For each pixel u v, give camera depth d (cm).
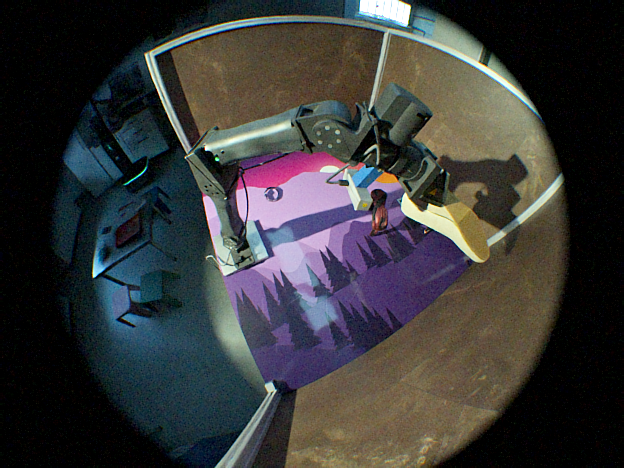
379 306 61.1
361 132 20.5
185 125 65.3
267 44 51.6
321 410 27.2
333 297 62.7
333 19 46.6
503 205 56.4
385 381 27.0
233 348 121.6
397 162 24.8
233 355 119.1
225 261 66.1
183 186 196.9
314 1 101.7
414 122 18.2
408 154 24.8
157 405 88.2
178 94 52.3
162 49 31.3
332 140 22.3
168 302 120.4
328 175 89.6
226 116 72.7
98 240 110.3
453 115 60.7
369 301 62.0
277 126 22.8
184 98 55.2
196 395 100.2
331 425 20.3
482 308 26.6
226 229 51.9
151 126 178.7
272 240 72.4
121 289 111.3
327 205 80.8
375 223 63.6
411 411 14.8
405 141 21.0
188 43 36.5
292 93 77.7
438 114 67.5
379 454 10.1
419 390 18.2
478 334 20.3
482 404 8.2
